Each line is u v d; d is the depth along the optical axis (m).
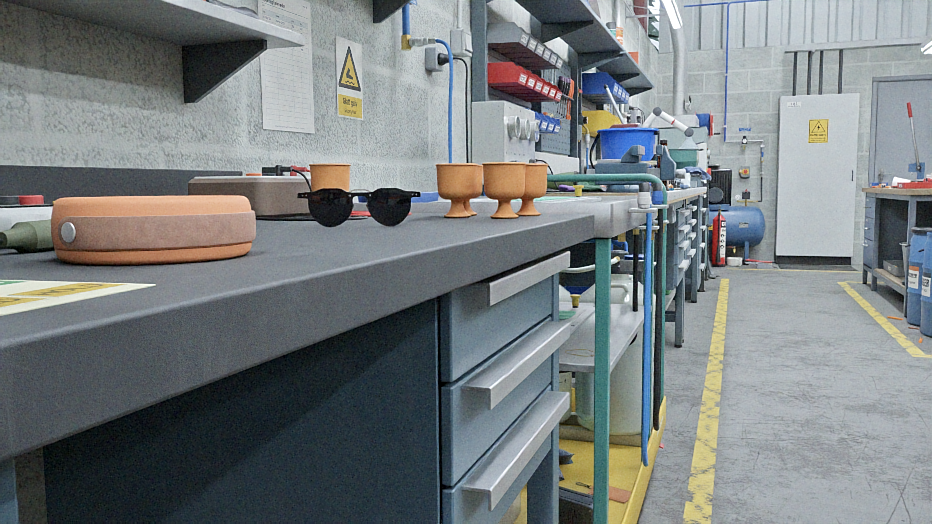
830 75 8.776
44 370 0.262
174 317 0.323
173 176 1.311
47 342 0.263
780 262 8.916
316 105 1.823
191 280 0.403
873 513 2.176
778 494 2.315
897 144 8.630
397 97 2.255
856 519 2.138
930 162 8.542
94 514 0.958
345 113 1.954
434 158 2.542
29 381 0.257
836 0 8.816
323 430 0.839
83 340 0.278
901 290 5.453
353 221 1.070
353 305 0.475
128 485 0.936
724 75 9.143
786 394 3.408
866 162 8.742
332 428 0.835
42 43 1.103
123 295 0.349
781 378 3.688
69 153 1.152
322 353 0.830
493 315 0.924
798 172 8.716
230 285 0.381
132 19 1.158
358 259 0.511
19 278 0.419
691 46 9.343
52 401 0.266
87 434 0.949
